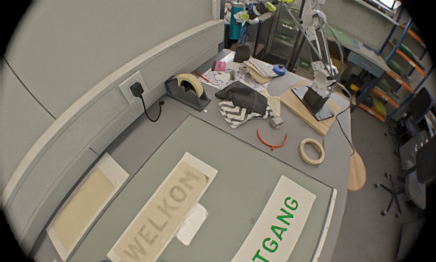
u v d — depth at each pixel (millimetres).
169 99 624
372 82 1515
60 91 271
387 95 1502
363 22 1301
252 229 356
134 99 448
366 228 973
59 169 296
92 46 294
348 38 1424
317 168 453
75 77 293
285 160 471
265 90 633
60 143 281
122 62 402
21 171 193
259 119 568
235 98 556
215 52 854
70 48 245
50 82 237
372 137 1605
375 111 1782
